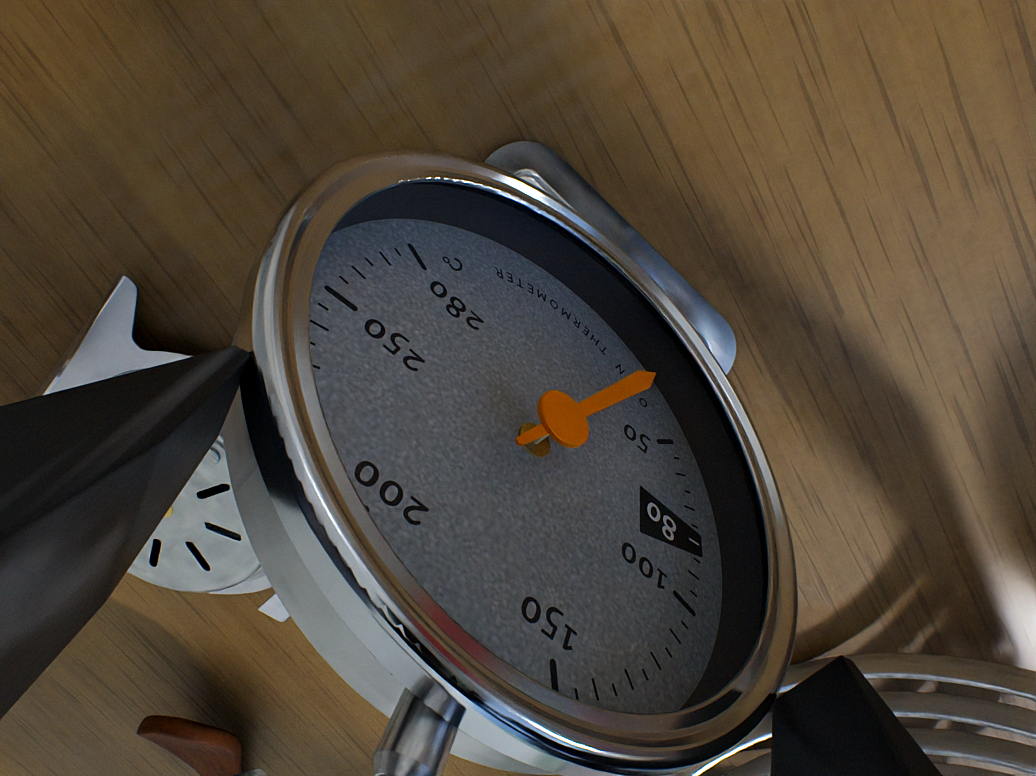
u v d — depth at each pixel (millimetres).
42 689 186
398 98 111
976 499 128
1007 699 147
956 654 144
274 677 172
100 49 113
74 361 134
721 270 116
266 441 52
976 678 127
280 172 118
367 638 50
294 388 54
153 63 113
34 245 130
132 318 128
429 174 85
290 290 60
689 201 112
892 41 99
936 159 105
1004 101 101
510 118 110
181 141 118
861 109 103
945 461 126
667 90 106
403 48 108
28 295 135
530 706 52
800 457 129
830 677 68
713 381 105
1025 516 129
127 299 127
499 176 95
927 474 127
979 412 121
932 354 118
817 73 102
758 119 106
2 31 114
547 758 53
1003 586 136
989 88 100
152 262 128
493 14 104
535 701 54
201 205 123
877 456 127
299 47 110
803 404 125
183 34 111
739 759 165
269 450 52
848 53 101
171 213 124
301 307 60
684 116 107
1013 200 106
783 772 67
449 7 105
